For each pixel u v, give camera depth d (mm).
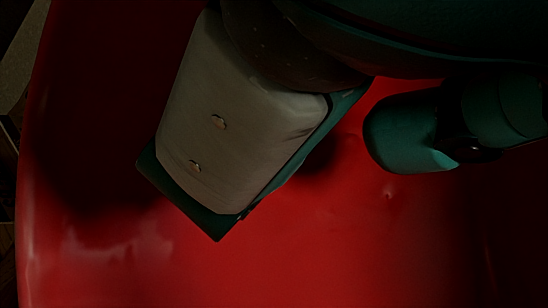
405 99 178
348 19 54
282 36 63
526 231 243
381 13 53
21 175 171
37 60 169
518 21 52
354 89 75
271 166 87
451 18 51
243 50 68
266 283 218
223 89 77
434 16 52
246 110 77
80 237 181
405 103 176
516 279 244
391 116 177
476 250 250
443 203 251
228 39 72
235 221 108
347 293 233
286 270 223
